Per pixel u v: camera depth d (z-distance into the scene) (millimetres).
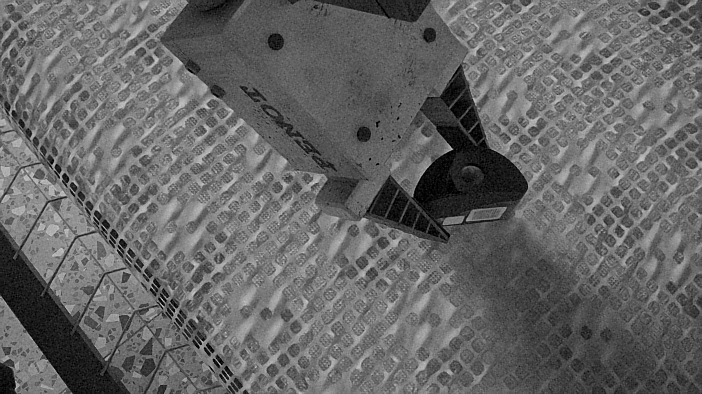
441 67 330
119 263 963
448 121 371
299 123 304
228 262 404
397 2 224
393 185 350
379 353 387
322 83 294
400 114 320
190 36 290
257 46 276
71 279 955
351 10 299
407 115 322
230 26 269
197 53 300
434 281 401
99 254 967
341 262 404
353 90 304
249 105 318
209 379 912
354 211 331
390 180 346
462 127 370
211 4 287
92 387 582
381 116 314
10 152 1016
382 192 356
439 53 329
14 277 612
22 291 608
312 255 406
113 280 955
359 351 388
